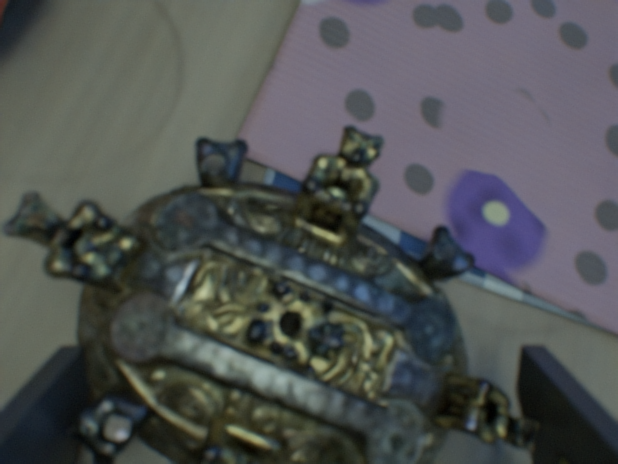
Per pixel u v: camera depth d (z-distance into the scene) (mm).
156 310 93
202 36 135
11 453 74
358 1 144
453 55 145
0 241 114
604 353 130
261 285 96
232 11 139
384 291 100
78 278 90
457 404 103
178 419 93
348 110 135
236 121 131
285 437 93
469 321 126
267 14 140
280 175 128
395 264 107
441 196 132
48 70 126
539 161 140
